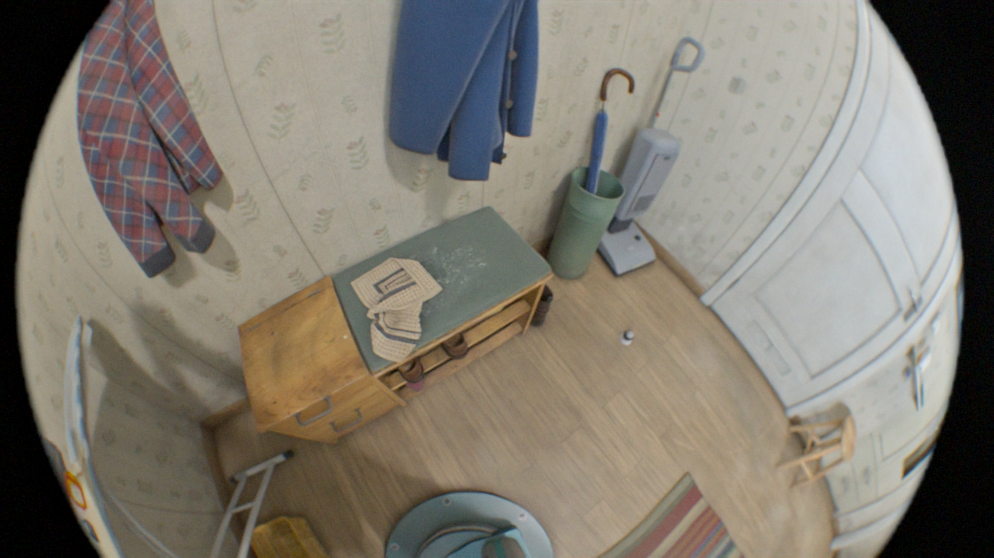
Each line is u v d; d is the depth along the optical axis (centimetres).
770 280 87.5
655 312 121.0
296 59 30.2
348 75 38.5
